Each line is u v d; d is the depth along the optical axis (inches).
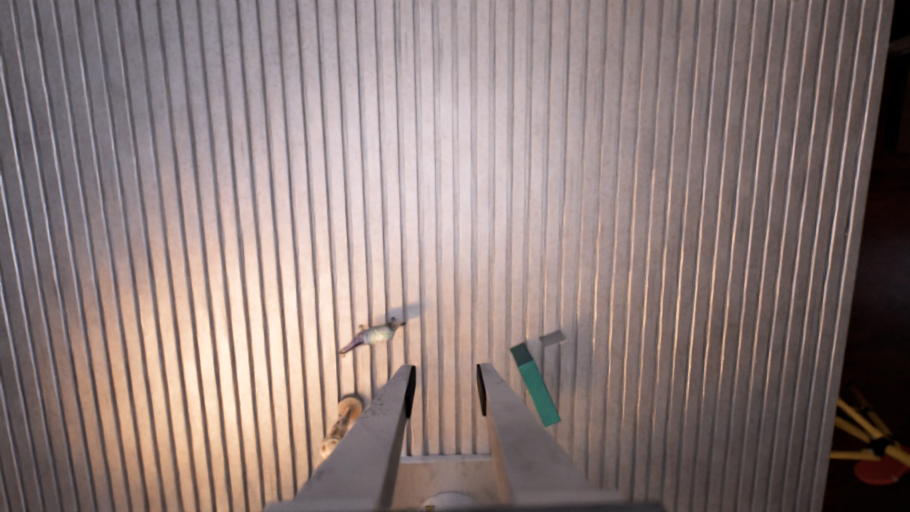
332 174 24.31
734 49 24.16
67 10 22.39
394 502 27.01
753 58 24.29
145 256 24.59
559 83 24.05
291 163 24.57
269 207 24.45
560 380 26.93
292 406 26.43
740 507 28.97
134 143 23.74
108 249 24.47
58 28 22.63
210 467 27.12
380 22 23.15
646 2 23.56
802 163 25.38
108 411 25.97
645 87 24.29
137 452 26.52
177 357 25.65
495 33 23.49
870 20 24.23
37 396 25.63
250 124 24.13
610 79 24.13
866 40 24.40
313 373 26.15
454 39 23.88
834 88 24.81
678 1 24.07
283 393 26.27
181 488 26.98
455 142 24.78
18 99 22.97
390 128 24.04
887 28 24.34
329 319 25.65
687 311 26.56
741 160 25.20
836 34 24.28
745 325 26.87
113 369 25.57
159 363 25.63
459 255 25.38
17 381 25.44
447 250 25.29
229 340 25.63
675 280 26.23
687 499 28.70
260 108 23.57
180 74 23.12
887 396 65.83
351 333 25.85
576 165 24.82
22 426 25.89
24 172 23.57
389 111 23.89
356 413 26.10
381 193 24.63
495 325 26.16
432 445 27.26
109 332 25.20
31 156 23.46
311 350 25.91
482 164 24.58
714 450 28.19
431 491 27.00
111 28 22.61
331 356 26.02
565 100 24.67
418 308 25.78
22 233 24.09
